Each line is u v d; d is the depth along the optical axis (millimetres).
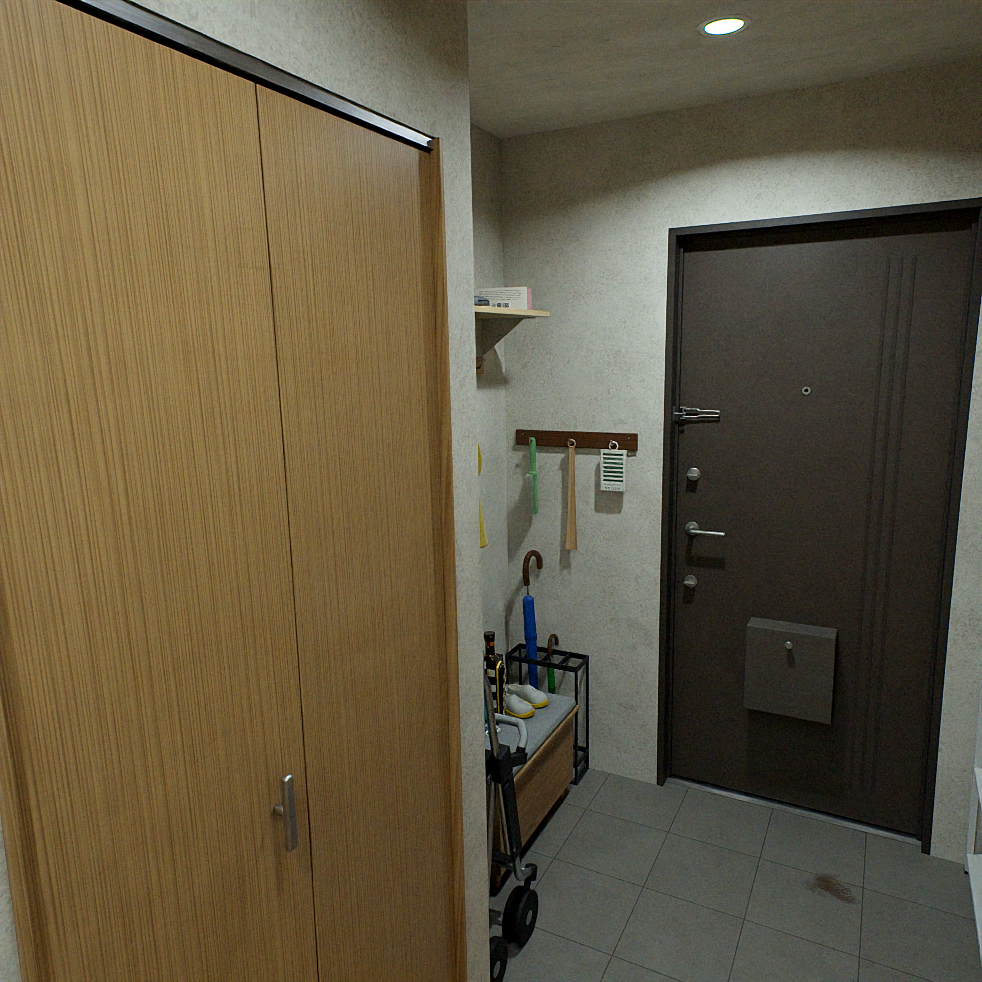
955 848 2493
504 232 2833
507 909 2147
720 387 2651
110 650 897
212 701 1039
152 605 943
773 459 2612
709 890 2378
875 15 1822
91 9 831
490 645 2576
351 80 1189
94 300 850
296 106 1105
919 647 2509
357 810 1354
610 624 2912
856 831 2653
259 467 1085
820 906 2309
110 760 908
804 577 2634
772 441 2604
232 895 1100
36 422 802
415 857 1542
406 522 1428
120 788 923
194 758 1019
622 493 2798
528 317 2649
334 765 1286
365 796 1373
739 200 2448
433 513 1511
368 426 1304
